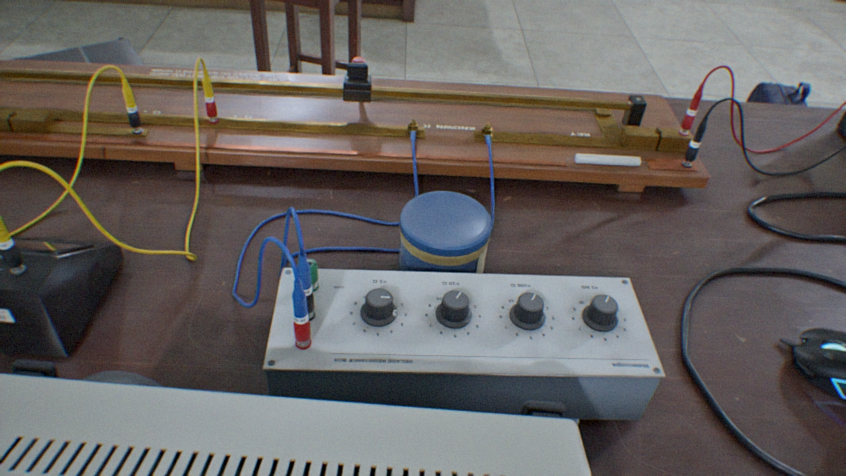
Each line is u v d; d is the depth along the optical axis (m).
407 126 0.783
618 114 0.846
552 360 0.486
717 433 0.525
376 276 0.541
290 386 0.479
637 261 0.678
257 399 0.351
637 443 0.513
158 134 0.740
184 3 3.254
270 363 0.465
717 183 0.798
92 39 2.927
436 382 0.480
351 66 0.761
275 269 0.634
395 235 0.684
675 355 0.585
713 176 0.809
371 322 0.498
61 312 0.517
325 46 2.091
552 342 0.499
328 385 0.479
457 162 0.738
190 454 0.311
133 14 3.156
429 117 0.808
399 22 3.281
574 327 0.512
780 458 0.511
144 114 0.765
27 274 0.492
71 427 0.321
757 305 0.640
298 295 0.442
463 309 0.496
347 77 0.776
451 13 3.415
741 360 0.585
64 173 0.726
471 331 0.502
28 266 0.499
